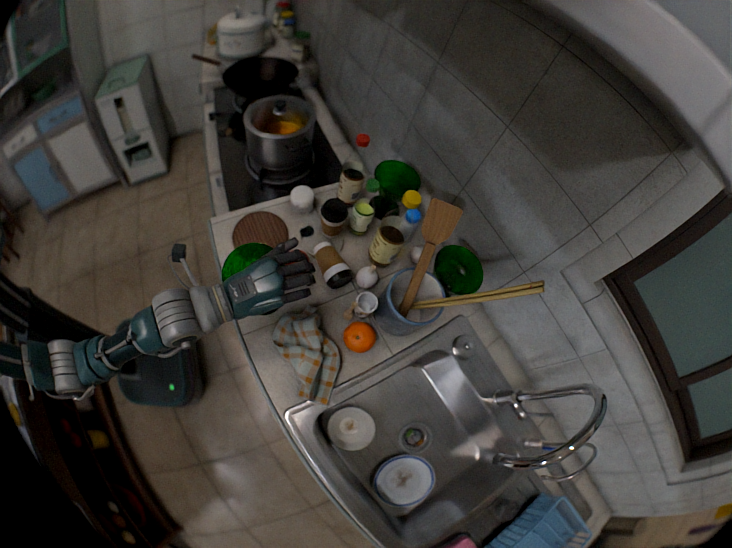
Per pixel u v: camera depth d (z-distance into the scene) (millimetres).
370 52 805
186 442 664
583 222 429
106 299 821
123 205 1135
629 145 323
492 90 506
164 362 703
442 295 548
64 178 691
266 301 348
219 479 621
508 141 517
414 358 577
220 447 734
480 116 554
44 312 193
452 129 632
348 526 676
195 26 1052
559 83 388
